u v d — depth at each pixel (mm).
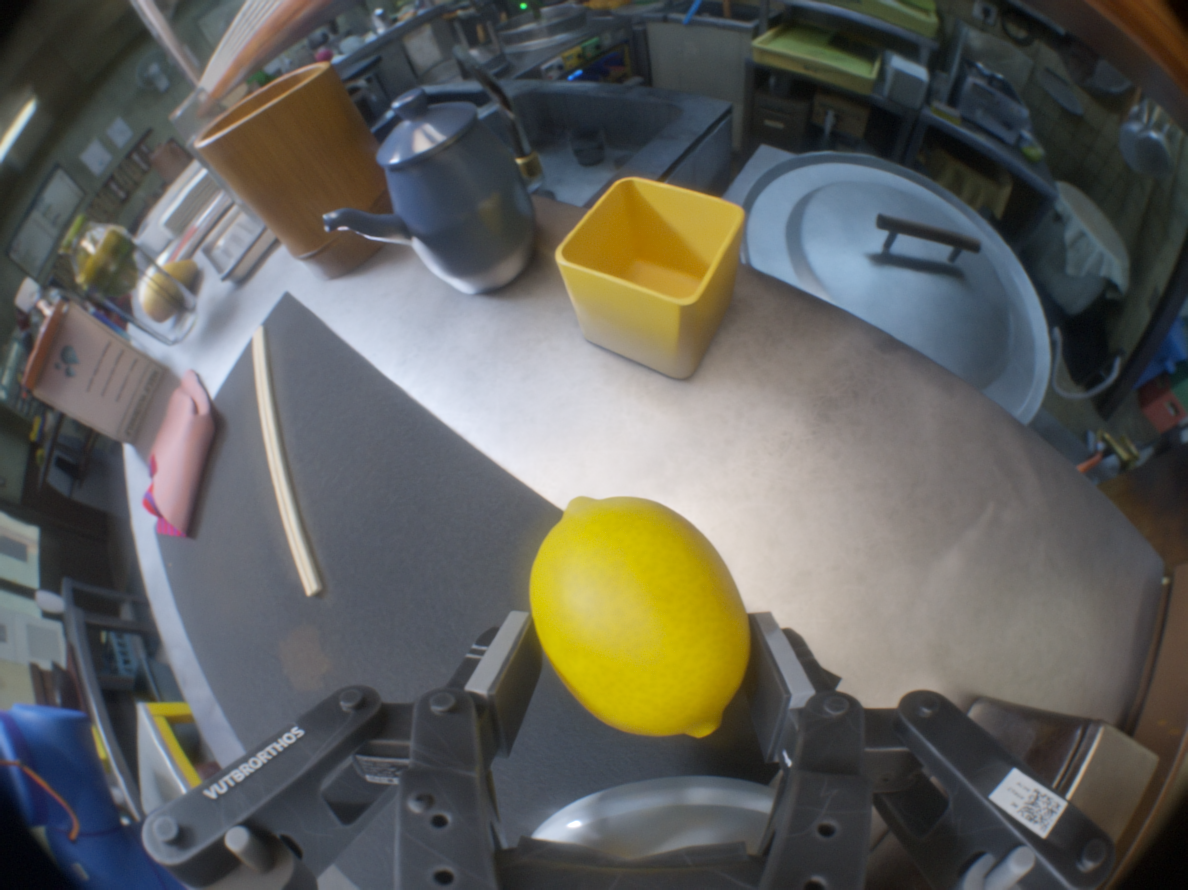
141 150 1305
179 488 166
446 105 123
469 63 338
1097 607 70
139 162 1347
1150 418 635
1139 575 60
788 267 409
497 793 102
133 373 223
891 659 100
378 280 217
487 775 59
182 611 150
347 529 153
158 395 253
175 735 408
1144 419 667
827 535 123
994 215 925
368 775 50
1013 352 314
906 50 772
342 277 228
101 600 1153
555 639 82
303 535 154
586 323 153
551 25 1014
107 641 598
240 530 164
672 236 154
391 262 221
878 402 137
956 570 105
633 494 142
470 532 144
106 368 190
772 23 1036
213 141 110
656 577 80
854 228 389
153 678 481
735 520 132
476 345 181
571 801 98
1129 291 536
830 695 56
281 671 130
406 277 212
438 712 57
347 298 217
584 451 151
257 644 136
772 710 65
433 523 148
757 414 145
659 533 89
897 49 875
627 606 76
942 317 327
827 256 387
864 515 123
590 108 619
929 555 111
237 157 126
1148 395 635
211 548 164
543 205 214
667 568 81
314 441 175
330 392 185
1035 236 837
